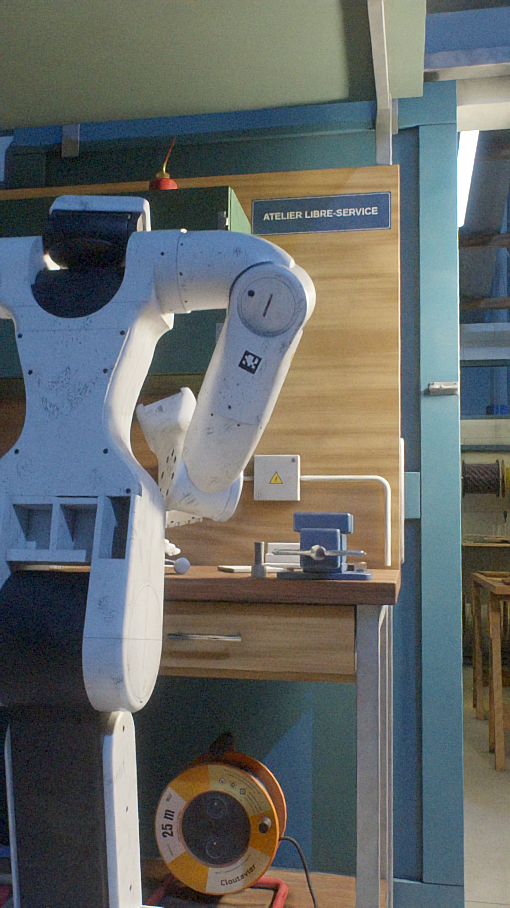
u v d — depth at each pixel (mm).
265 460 2075
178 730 2210
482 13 2300
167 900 1790
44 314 1007
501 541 6460
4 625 904
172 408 1324
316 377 2113
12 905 1027
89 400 973
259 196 2187
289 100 2215
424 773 2071
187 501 1078
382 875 1922
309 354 2122
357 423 2083
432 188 2209
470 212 5636
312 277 2140
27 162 2430
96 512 993
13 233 2015
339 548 1449
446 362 2159
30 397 986
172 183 2091
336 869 2104
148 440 1338
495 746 3593
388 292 2101
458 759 2060
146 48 1898
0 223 2024
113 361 979
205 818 1769
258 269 978
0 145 2528
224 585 1495
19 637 897
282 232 2166
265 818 1733
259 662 1501
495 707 3637
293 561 2010
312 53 1934
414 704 2109
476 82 2285
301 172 2173
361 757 1453
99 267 1043
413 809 2085
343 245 2134
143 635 946
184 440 1071
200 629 1526
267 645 1501
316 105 2289
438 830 2053
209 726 2196
